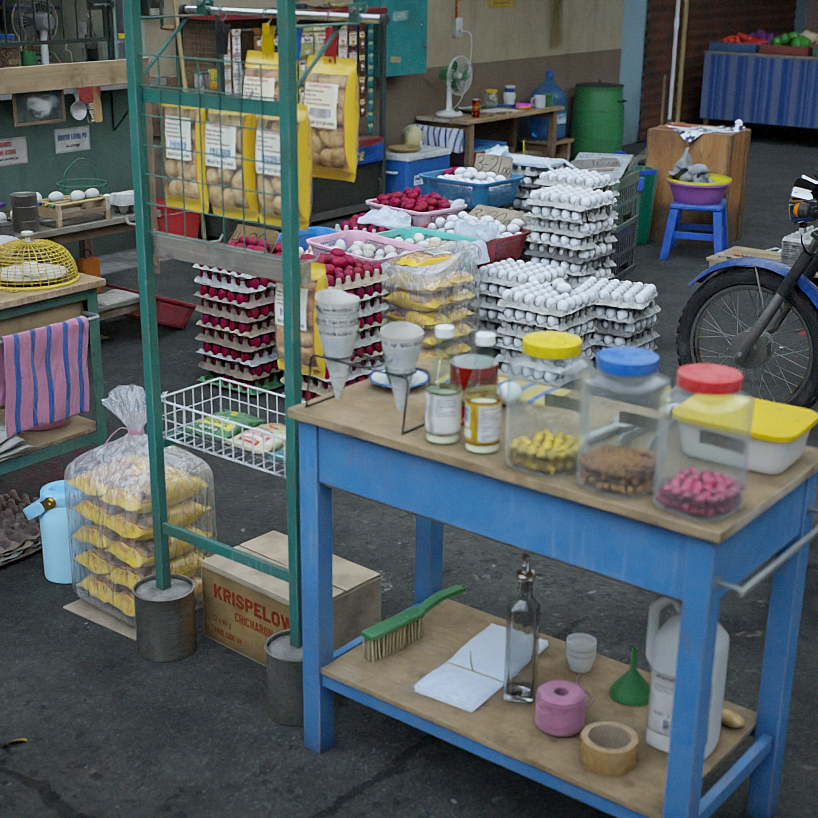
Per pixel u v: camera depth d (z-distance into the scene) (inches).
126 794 101.03
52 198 196.41
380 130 318.92
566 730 94.56
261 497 155.73
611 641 124.17
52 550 132.91
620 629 126.38
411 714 98.86
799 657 121.72
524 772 93.18
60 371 129.51
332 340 95.16
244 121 101.32
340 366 96.29
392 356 91.96
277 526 147.99
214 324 190.66
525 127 390.72
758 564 85.61
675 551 80.58
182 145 106.36
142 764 104.75
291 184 97.26
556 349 83.17
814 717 112.20
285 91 95.07
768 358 177.70
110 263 268.99
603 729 93.22
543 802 100.63
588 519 84.04
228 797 100.81
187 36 281.31
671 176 279.87
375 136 319.26
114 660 119.92
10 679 116.64
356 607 117.95
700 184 270.84
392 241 205.67
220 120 100.64
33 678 116.84
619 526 82.69
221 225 285.09
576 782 90.19
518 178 240.33
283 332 106.60
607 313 205.22
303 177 99.45
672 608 130.53
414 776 103.61
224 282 187.83
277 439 111.39
